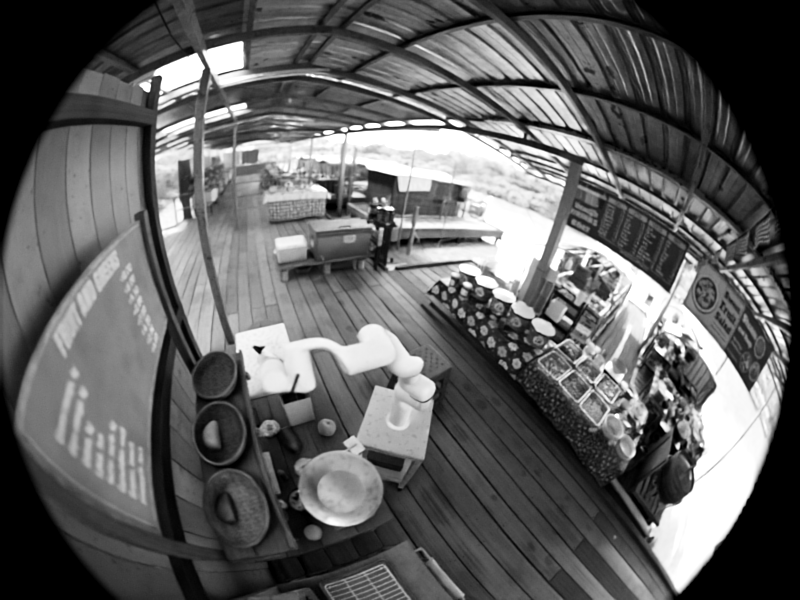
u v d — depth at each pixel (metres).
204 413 0.609
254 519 0.432
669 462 0.917
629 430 1.440
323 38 1.048
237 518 0.416
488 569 0.978
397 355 0.836
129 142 0.333
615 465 1.194
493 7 0.380
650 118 0.530
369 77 2.013
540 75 0.955
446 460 1.728
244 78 1.324
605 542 0.894
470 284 2.789
